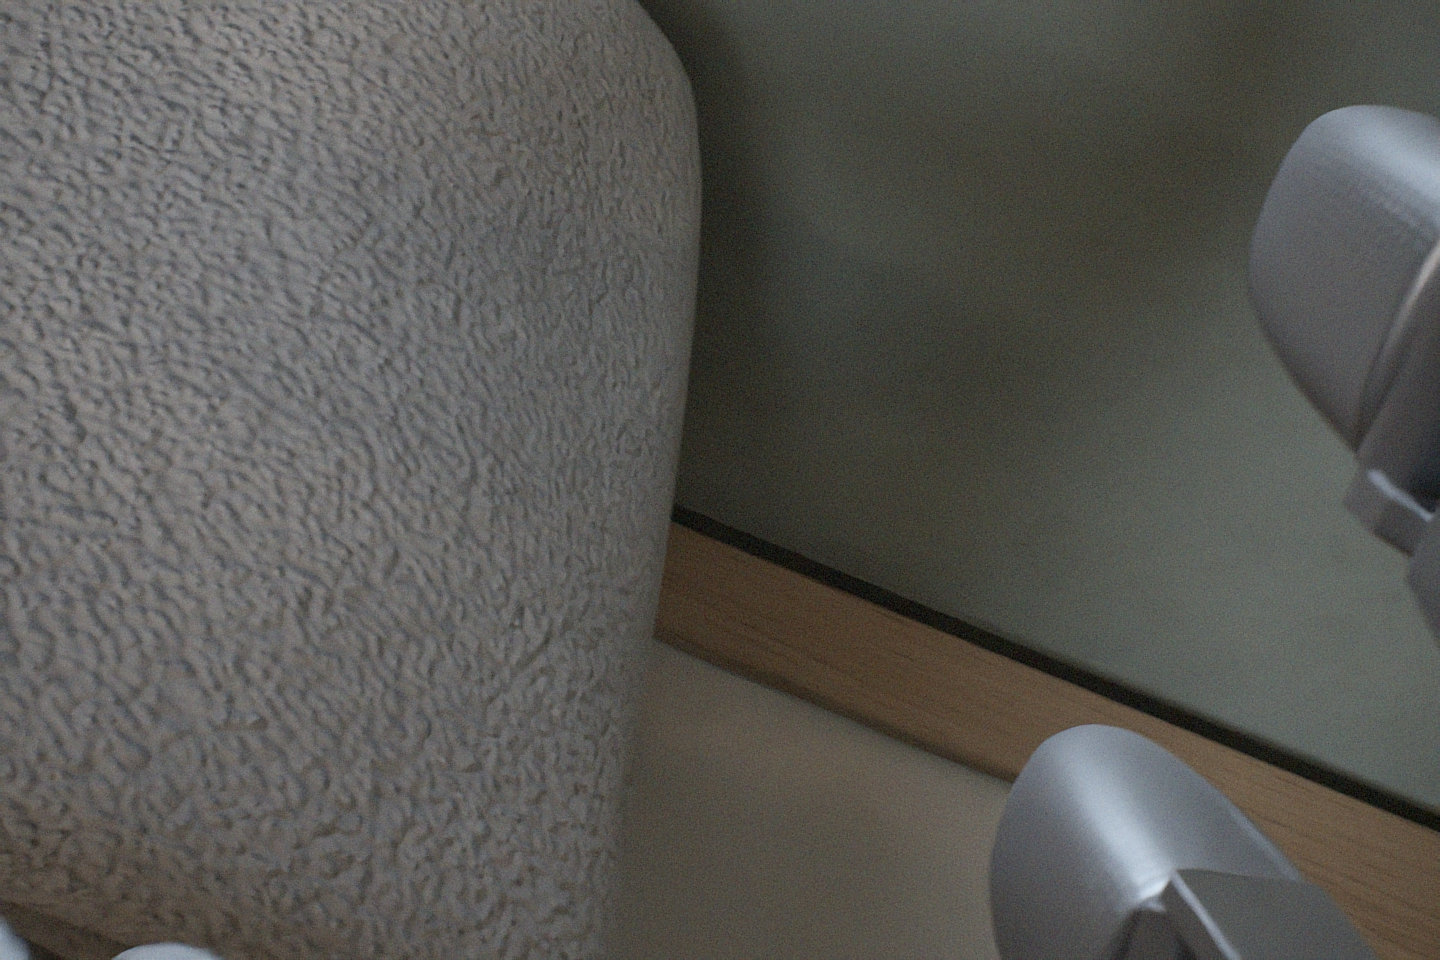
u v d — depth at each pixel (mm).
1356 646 683
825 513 648
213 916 257
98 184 308
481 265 341
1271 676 694
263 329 305
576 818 308
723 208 570
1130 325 594
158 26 331
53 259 297
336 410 304
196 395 293
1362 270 167
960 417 619
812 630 622
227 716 269
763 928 552
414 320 323
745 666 602
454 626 303
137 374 291
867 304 591
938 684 635
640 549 360
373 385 311
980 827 602
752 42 534
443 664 298
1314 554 655
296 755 273
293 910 263
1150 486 636
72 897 252
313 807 271
